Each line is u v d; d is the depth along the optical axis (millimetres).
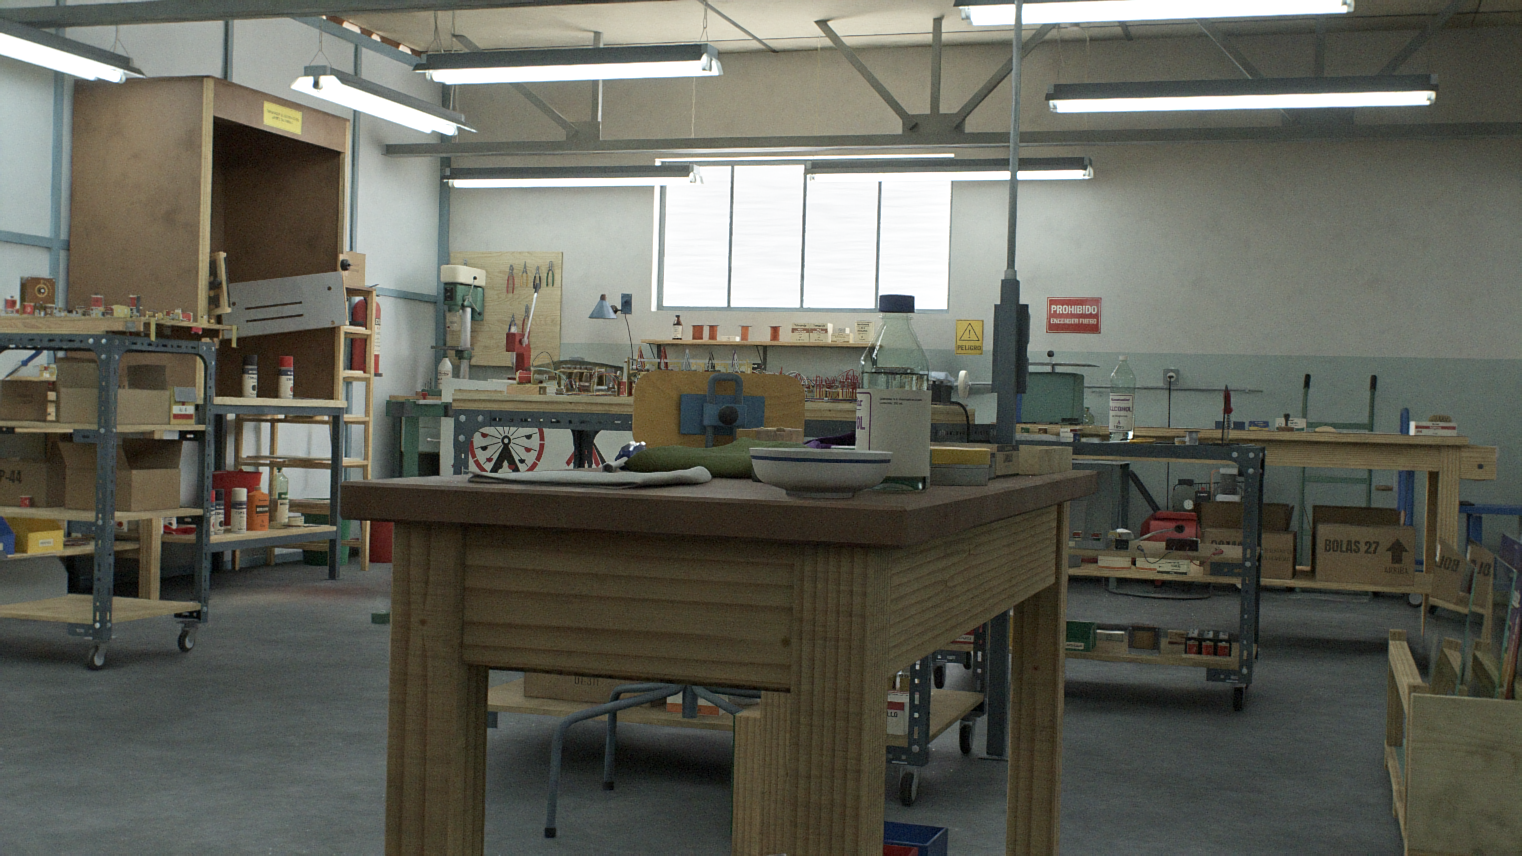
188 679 5362
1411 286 9222
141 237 7516
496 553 1365
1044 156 9793
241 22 8832
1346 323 9318
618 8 9252
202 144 7424
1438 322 9183
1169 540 5504
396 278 10383
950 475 1623
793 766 1285
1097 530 9706
